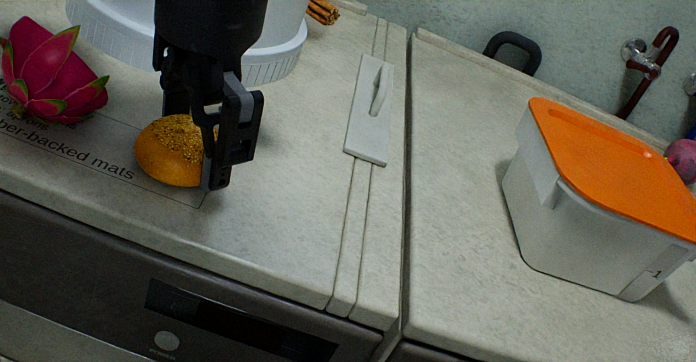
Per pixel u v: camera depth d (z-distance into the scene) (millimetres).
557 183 502
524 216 571
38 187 400
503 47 1044
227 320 446
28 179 398
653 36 1001
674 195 578
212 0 352
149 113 516
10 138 421
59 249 425
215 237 427
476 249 541
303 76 689
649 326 547
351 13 934
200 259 421
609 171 556
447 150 677
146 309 450
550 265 541
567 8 993
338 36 832
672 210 545
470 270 512
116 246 419
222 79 390
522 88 965
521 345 457
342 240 483
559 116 618
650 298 590
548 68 1057
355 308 434
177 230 417
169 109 482
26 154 415
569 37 1021
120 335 472
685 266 684
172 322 455
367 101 683
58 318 469
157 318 454
